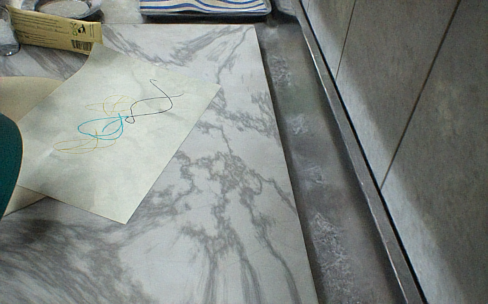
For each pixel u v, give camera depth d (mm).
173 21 869
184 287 431
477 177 317
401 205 435
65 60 699
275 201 515
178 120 609
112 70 684
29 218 479
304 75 665
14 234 463
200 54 734
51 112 603
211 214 497
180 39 765
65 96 630
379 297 411
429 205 383
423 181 392
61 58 702
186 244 466
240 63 721
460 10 332
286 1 777
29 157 541
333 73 635
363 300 450
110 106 621
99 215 487
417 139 401
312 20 738
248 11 867
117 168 538
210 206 505
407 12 414
